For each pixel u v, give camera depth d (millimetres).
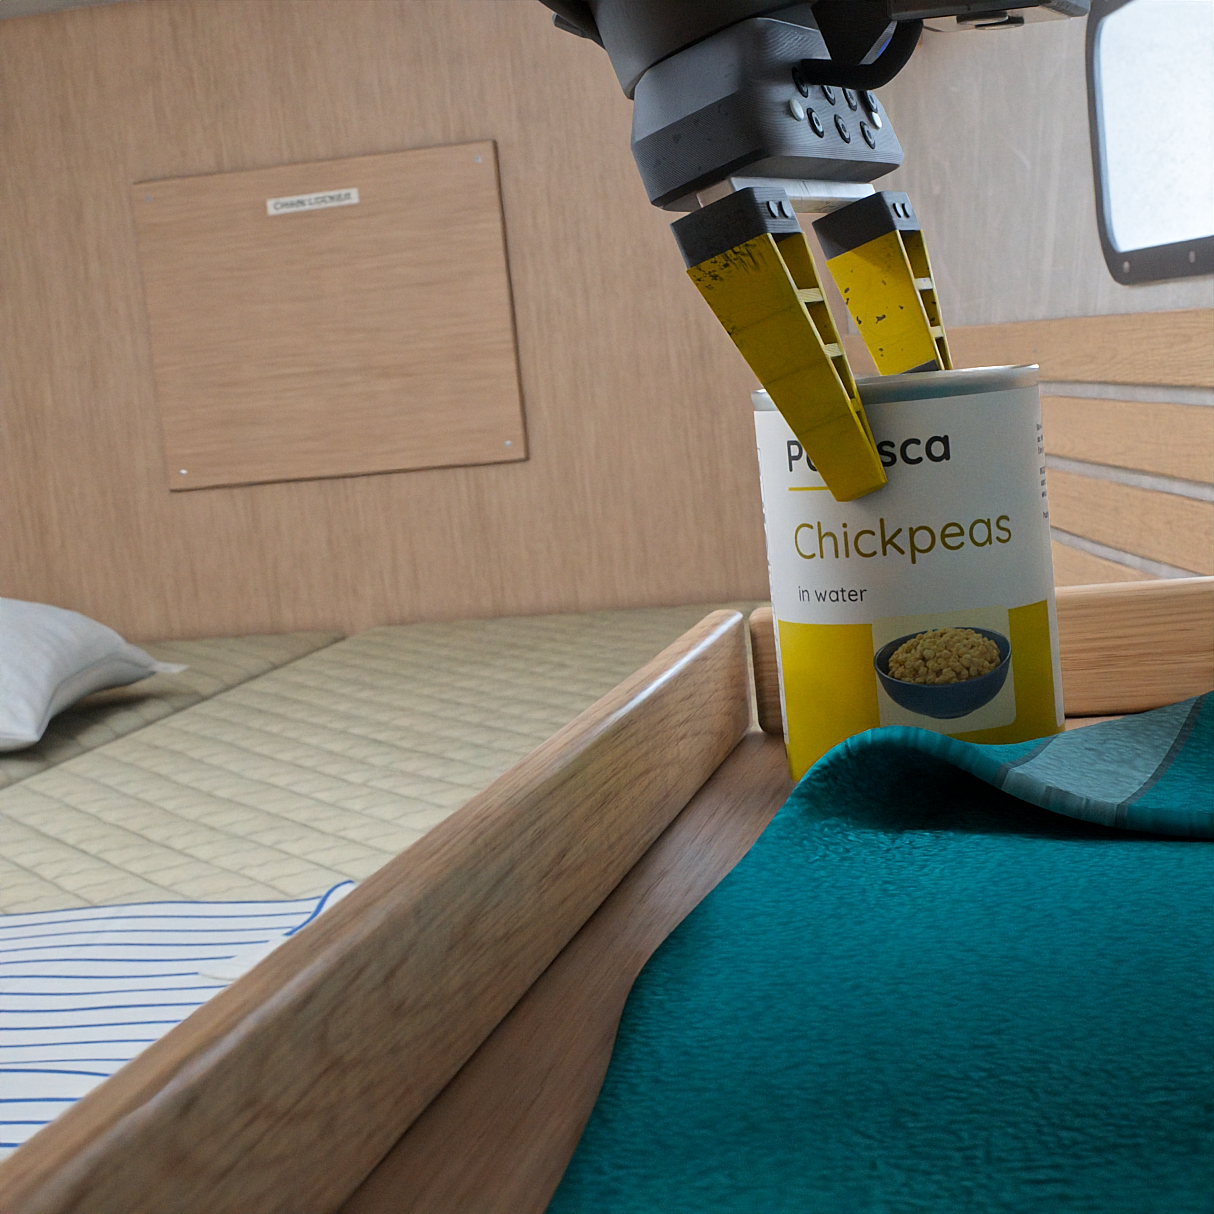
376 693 2206
